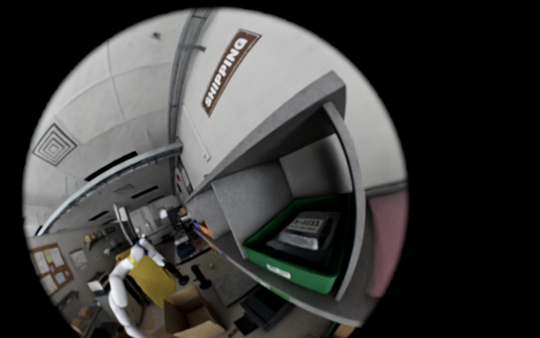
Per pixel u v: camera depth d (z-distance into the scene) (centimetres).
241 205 24.6
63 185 55.5
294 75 12.0
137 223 613.2
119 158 124.0
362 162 9.2
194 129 80.5
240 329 26.3
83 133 41.5
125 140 100.9
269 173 29.3
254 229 25.3
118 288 30.4
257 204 26.3
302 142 14.7
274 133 7.1
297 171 30.6
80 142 45.5
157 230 659.2
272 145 10.9
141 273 110.7
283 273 12.5
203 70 36.6
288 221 28.6
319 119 5.1
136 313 93.5
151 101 70.3
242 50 14.3
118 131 79.5
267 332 22.0
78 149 49.1
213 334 28.0
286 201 31.1
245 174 25.9
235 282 65.5
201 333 26.2
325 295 5.5
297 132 8.1
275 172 30.4
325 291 5.6
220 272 89.9
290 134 8.3
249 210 25.2
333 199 18.4
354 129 7.7
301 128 7.0
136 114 75.2
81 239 100.9
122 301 27.7
